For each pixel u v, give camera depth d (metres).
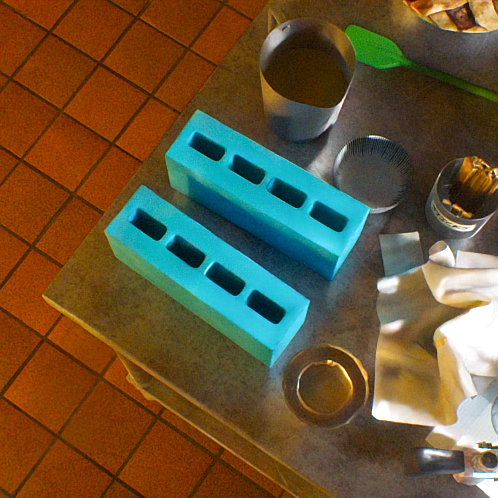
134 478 1.993
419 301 1.176
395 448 1.126
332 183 1.232
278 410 1.140
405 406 1.130
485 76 1.280
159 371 1.155
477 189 1.148
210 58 2.304
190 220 1.105
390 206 1.176
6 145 2.233
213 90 1.275
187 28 2.330
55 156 2.224
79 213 2.179
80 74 2.291
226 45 2.315
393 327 1.121
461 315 1.100
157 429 2.025
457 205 1.218
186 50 2.314
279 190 1.156
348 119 1.261
